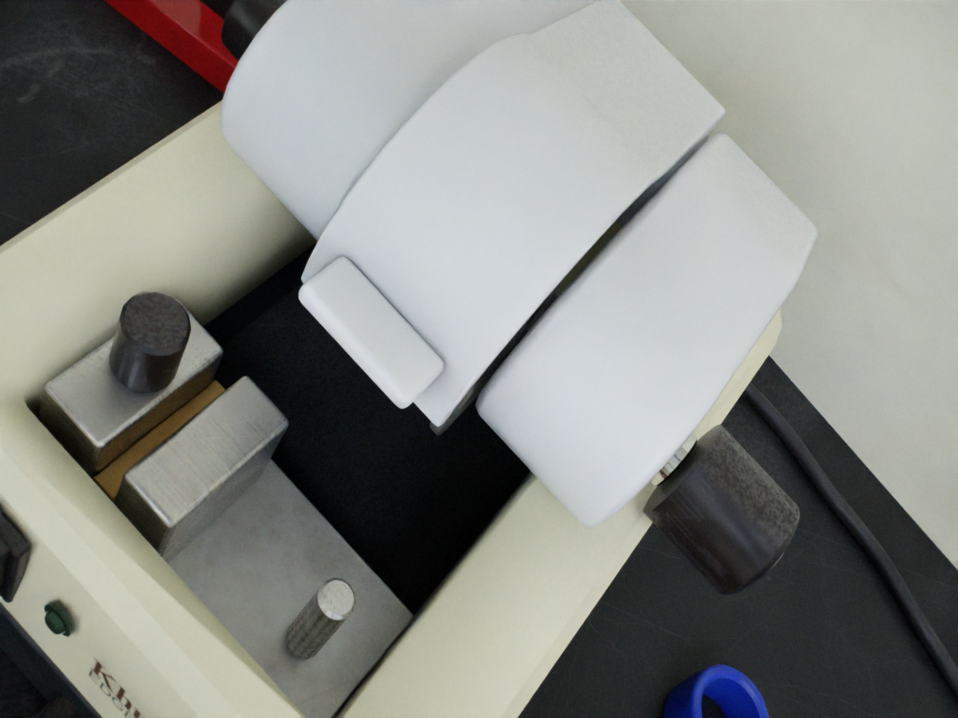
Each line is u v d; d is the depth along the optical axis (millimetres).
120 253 237
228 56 378
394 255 215
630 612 357
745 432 429
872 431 445
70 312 227
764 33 399
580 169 218
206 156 257
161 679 209
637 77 264
